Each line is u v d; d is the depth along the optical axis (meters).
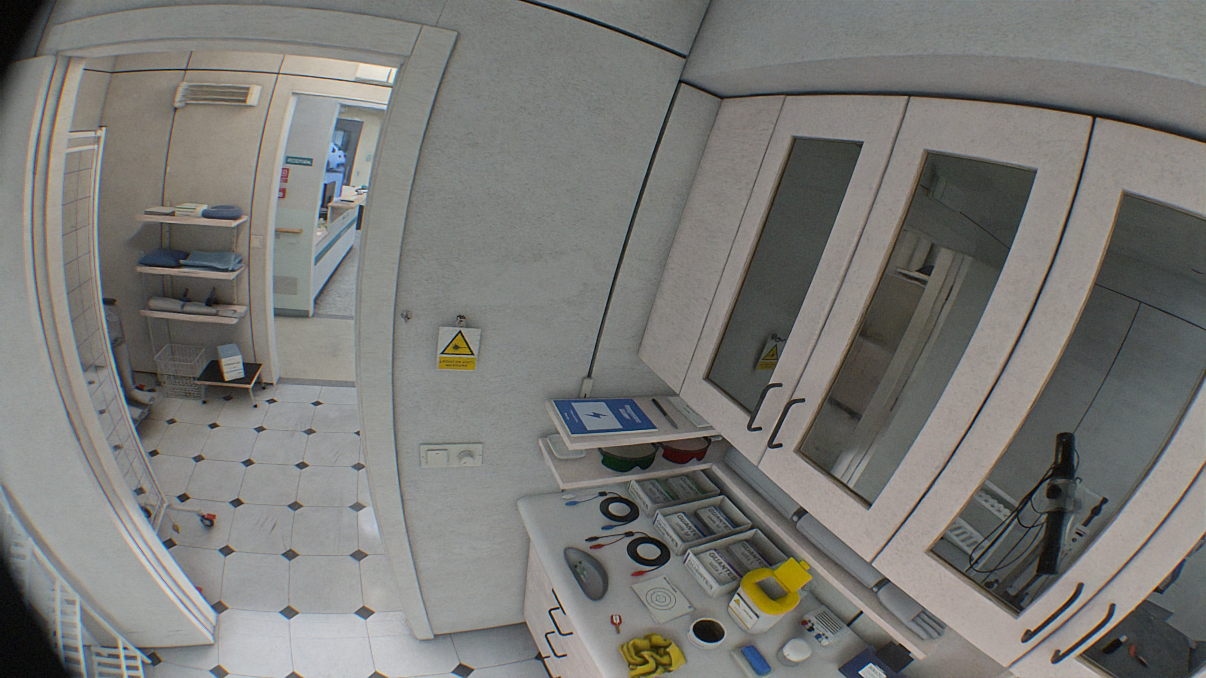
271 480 1.417
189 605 0.500
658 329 1.019
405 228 0.676
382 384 0.750
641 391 1.154
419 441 0.856
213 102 1.172
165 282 1.365
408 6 0.490
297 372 2.294
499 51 0.621
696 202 0.940
